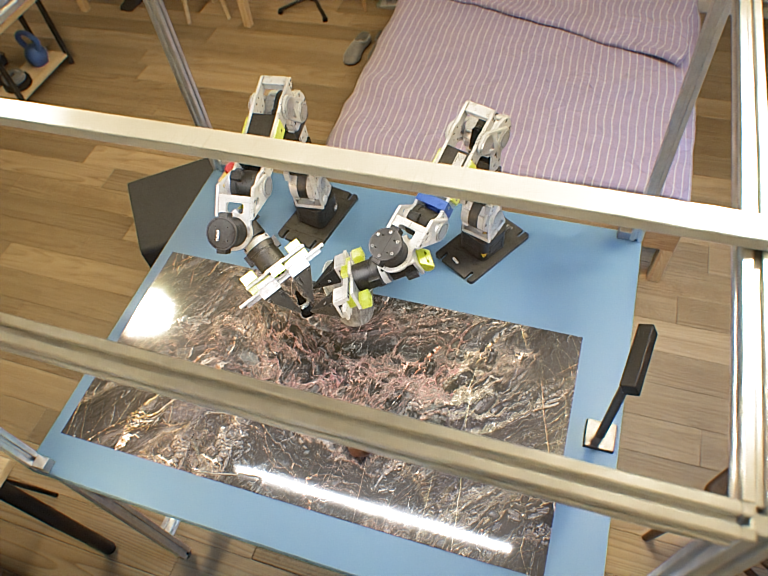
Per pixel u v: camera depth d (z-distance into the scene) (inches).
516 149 92.13
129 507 65.69
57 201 122.20
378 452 21.61
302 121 53.35
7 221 120.27
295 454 51.26
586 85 98.78
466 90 100.81
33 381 98.95
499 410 51.90
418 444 20.72
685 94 46.65
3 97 139.35
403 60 106.56
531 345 55.11
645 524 19.53
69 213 119.98
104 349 23.99
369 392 53.88
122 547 82.88
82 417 54.88
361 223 65.09
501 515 47.08
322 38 145.90
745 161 26.62
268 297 47.73
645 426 86.15
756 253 24.19
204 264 63.67
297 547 47.11
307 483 49.79
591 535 45.76
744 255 23.87
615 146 90.50
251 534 47.95
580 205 25.17
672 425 85.88
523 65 103.18
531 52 105.00
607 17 105.91
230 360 56.92
